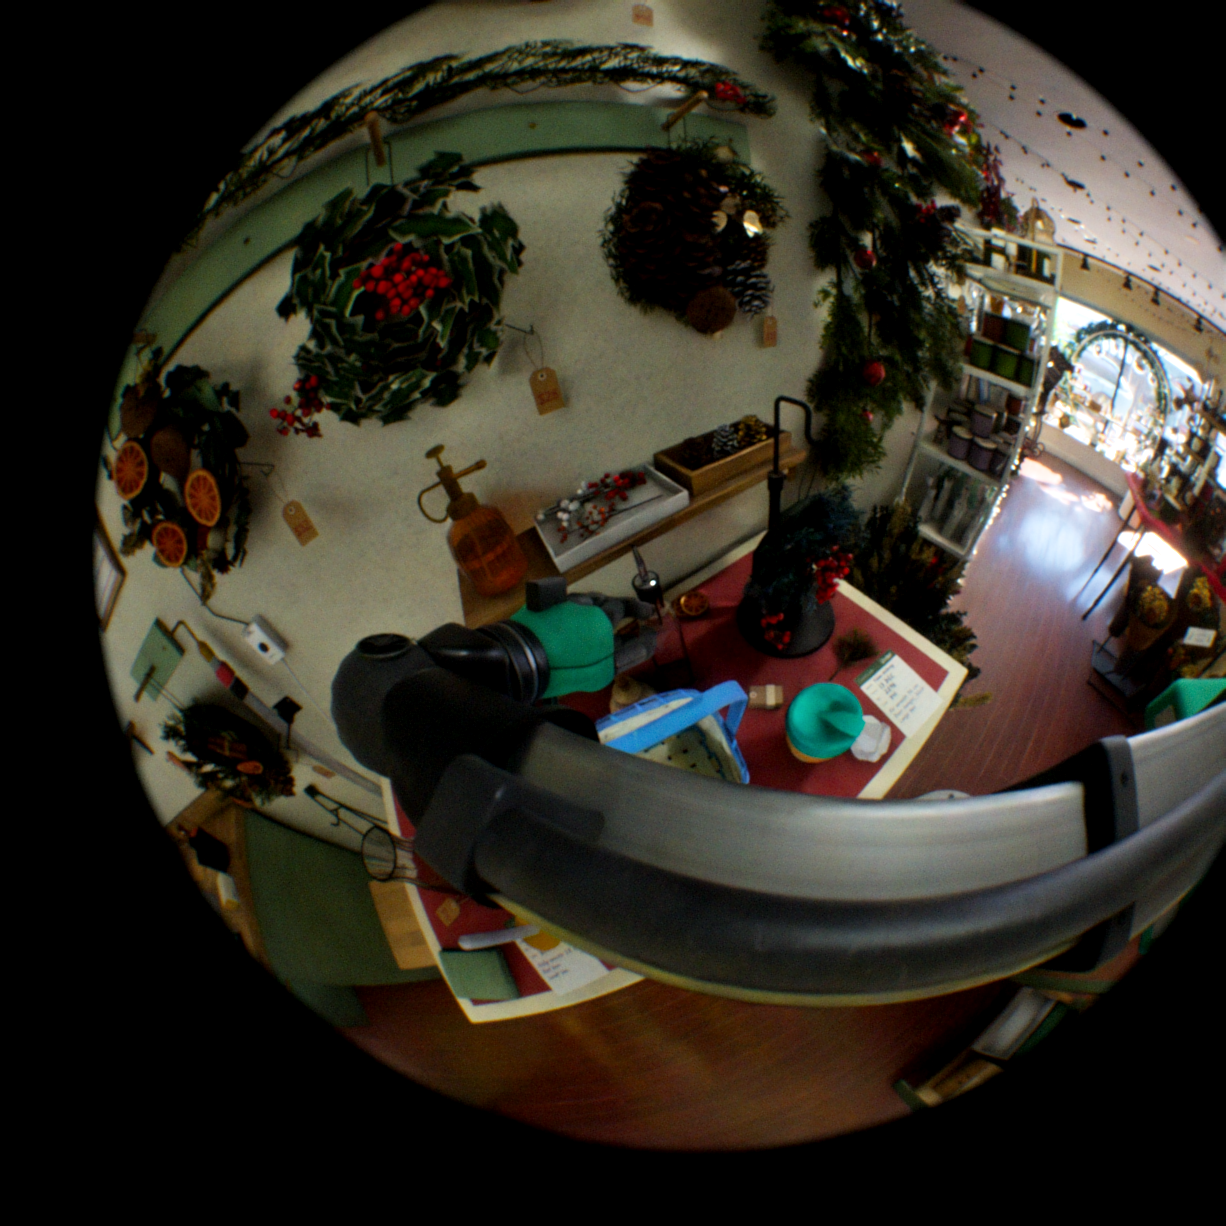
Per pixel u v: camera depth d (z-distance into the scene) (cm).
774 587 40.6
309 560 24.7
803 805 6.5
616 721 37.0
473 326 24.2
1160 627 43.3
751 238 33.0
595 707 49.9
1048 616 117.6
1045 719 83.1
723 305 34.6
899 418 102.1
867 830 5.7
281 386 14.8
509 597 35.4
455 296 20.2
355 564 29.8
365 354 17.9
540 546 41.7
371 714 8.7
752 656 54.6
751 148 29.3
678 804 6.9
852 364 55.9
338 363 15.8
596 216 27.7
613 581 60.5
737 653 55.4
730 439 50.0
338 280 11.5
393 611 36.0
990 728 90.4
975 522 93.6
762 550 40.2
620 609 28.1
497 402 34.3
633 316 38.6
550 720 10.0
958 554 107.3
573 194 24.4
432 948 15.1
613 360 40.5
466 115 9.5
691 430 54.4
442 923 19.5
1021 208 97.5
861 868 5.0
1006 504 188.2
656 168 19.9
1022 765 74.3
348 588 30.0
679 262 28.6
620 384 43.0
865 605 59.2
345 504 26.4
